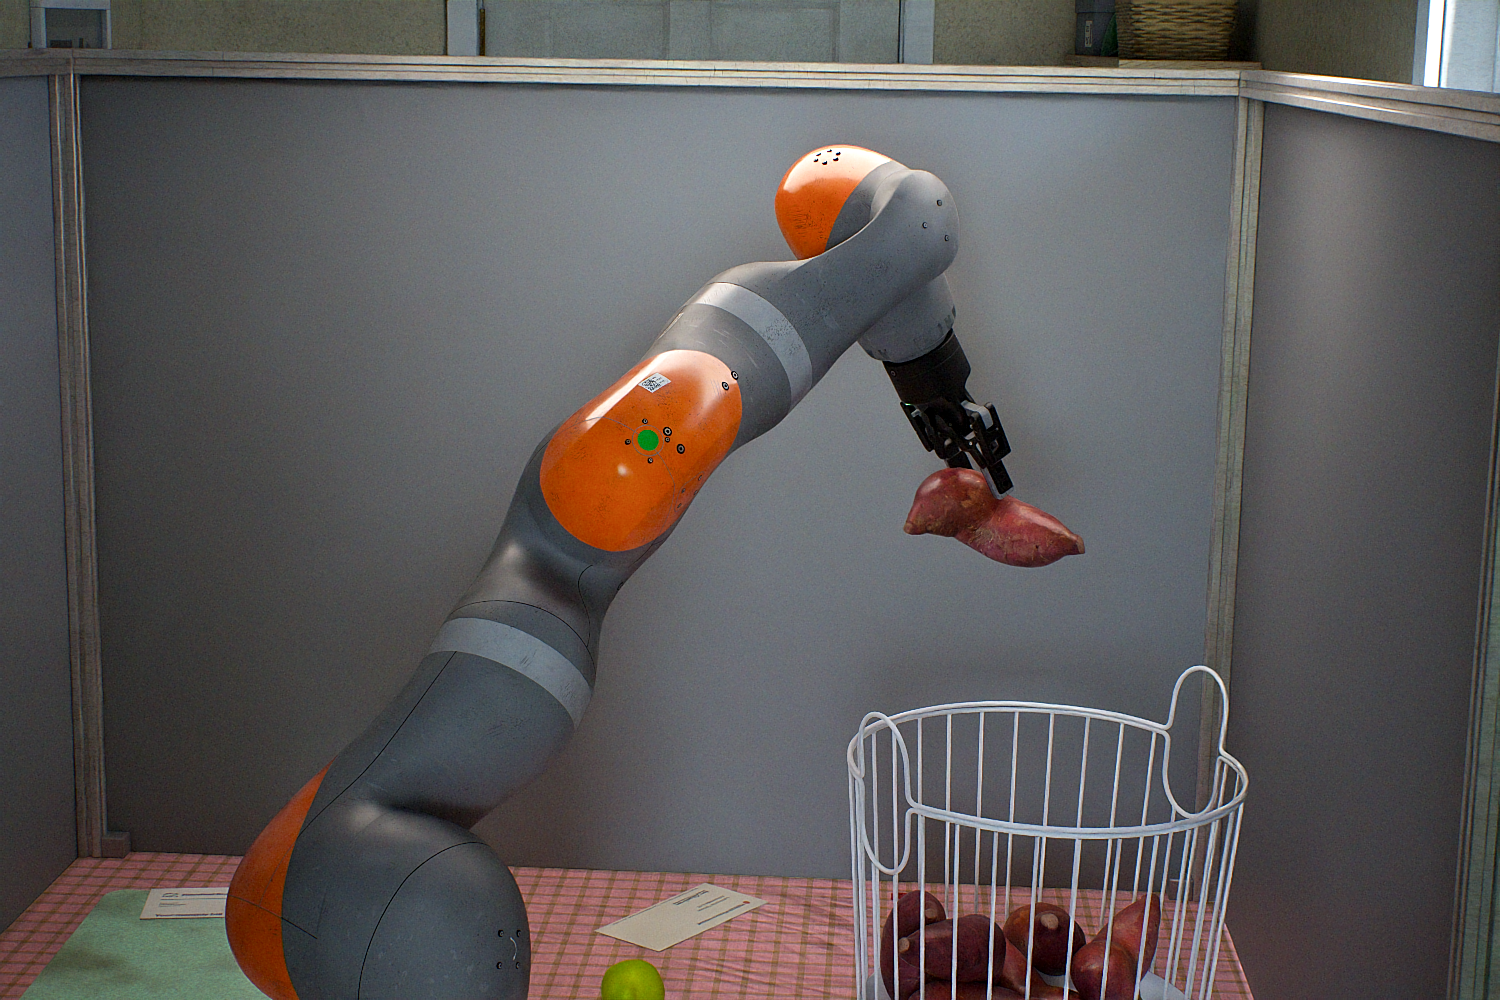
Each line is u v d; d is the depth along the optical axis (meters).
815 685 2.932
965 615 2.903
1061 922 2.465
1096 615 2.892
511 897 1.784
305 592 2.953
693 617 2.926
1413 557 1.904
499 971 1.754
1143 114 2.774
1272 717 2.557
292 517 2.935
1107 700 2.912
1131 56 4.057
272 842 1.809
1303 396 2.426
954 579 2.895
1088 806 2.939
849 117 2.797
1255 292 2.764
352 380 2.897
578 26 5.045
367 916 1.730
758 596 2.915
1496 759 1.573
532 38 5.041
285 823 1.818
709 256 2.839
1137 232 2.800
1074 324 2.826
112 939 2.736
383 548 2.935
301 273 2.876
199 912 2.819
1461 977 1.596
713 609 2.922
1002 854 2.958
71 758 2.974
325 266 2.872
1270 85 2.552
